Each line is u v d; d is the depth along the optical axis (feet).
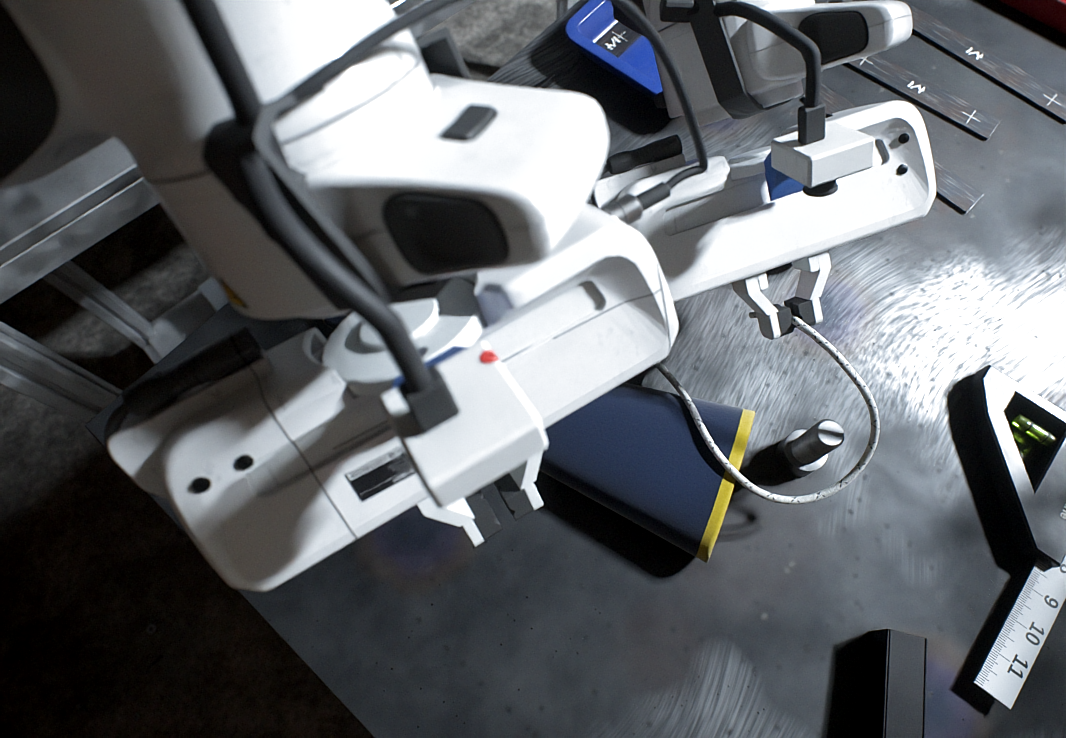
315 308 0.649
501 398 0.637
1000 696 1.439
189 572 4.407
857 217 1.366
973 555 1.578
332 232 0.559
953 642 1.511
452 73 0.746
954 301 1.811
